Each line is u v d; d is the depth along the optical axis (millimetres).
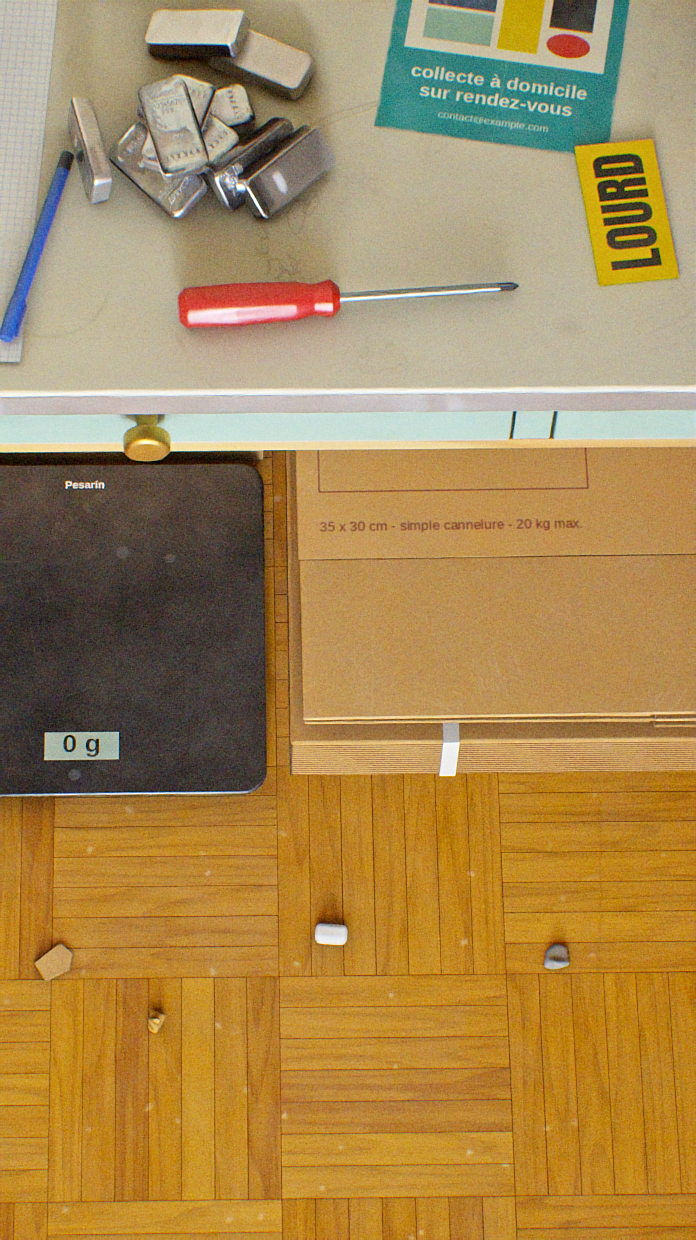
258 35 2176
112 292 2111
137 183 2131
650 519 2651
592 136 2163
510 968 2734
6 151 2151
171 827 2779
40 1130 2672
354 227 2133
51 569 2847
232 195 2124
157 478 2884
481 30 2195
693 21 2202
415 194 2144
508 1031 2713
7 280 2111
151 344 2096
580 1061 2703
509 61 2186
